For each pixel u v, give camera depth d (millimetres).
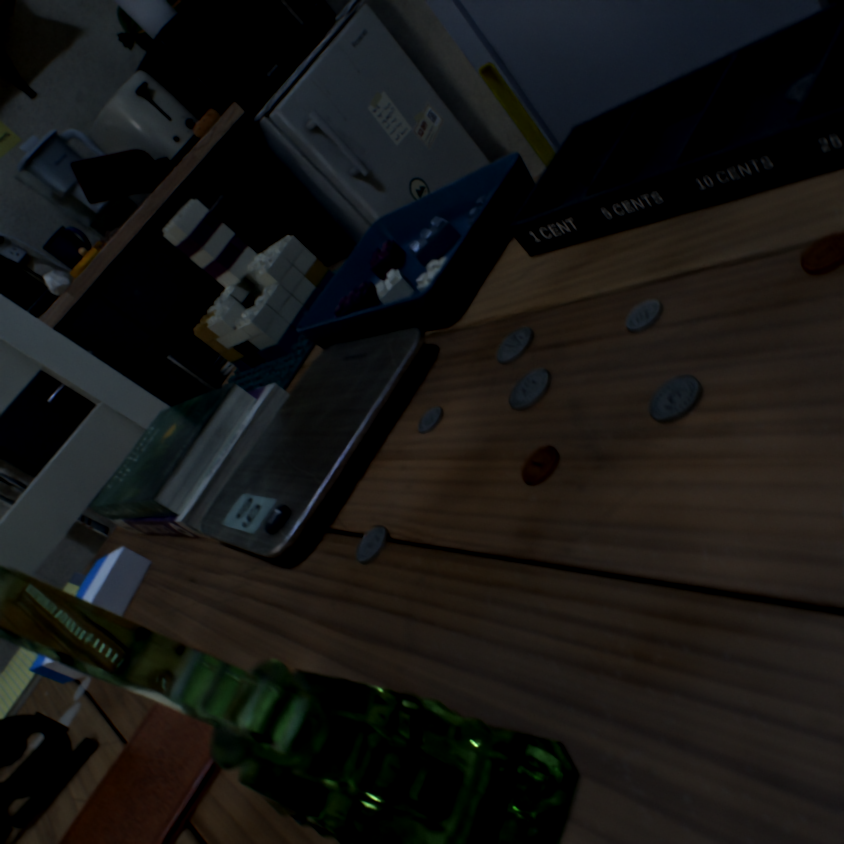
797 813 153
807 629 176
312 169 1892
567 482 272
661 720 187
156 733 360
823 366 223
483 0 871
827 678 166
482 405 353
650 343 290
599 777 189
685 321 284
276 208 2008
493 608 257
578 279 364
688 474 233
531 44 893
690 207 327
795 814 153
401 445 386
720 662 186
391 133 1981
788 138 274
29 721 395
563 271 381
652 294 311
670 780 176
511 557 271
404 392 426
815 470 202
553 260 397
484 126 2251
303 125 1804
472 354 395
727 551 205
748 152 288
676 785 174
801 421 215
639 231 352
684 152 318
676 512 227
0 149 1842
